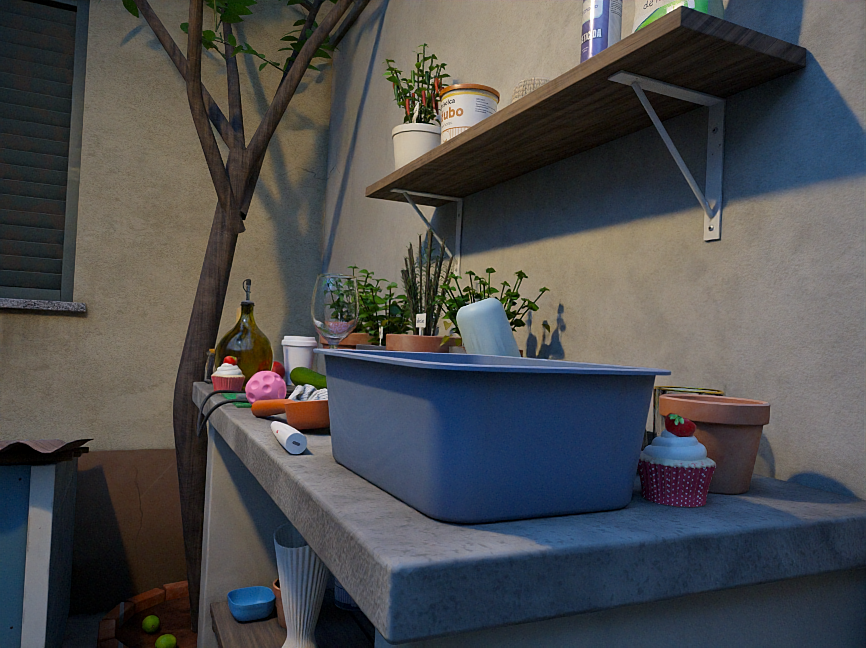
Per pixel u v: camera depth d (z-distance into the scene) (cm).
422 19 173.5
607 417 52.4
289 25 247.6
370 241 202.9
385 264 189.7
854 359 65.7
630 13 98.8
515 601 42.3
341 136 238.1
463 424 46.8
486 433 47.4
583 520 50.9
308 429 91.7
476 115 119.2
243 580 156.0
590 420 51.6
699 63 72.2
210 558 152.8
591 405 51.5
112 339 223.0
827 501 61.8
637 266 94.7
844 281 67.0
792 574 53.6
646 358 92.1
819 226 69.8
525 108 89.2
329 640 136.7
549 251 115.0
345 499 53.8
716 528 50.6
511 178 126.8
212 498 152.9
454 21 155.4
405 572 39.1
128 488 224.3
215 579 153.3
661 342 89.7
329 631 140.8
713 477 62.5
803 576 54.3
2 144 214.3
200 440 182.2
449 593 40.3
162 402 229.8
